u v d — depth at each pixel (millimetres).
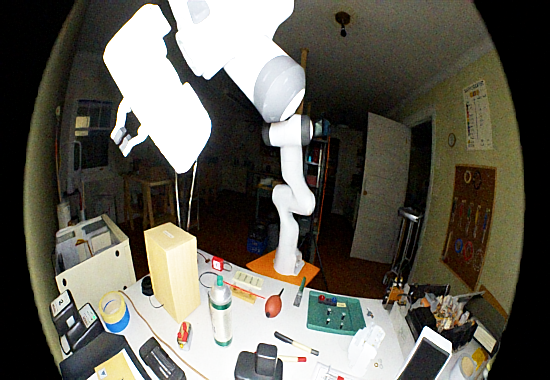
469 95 453
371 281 1930
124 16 614
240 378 226
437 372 102
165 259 301
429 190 1369
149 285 368
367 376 247
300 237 2811
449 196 969
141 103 130
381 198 2305
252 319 419
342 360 305
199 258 636
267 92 213
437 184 1210
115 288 352
